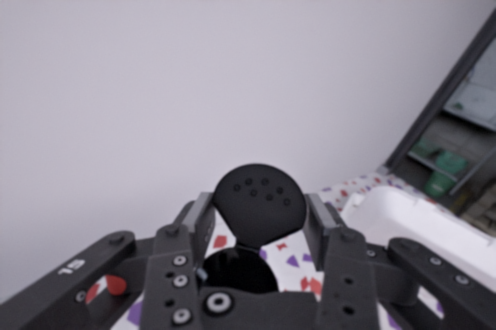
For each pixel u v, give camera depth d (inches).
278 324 2.11
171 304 2.12
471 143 127.02
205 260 5.02
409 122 32.74
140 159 12.28
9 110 8.20
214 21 10.26
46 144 9.45
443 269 2.71
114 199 12.85
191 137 13.28
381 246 3.45
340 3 13.56
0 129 8.37
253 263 5.02
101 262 2.86
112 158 11.38
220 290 2.54
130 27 8.72
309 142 20.83
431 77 27.60
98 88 9.31
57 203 11.17
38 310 2.22
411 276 2.82
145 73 9.95
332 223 3.77
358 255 2.95
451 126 132.06
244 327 2.09
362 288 2.20
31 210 10.68
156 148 12.43
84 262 2.86
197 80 11.45
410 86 25.79
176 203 15.83
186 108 12.02
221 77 12.09
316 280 18.56
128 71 9.55
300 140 19.82
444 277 2.59
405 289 3.06
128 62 9.36
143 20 8.82
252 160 17.73
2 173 9.20
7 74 7.64
